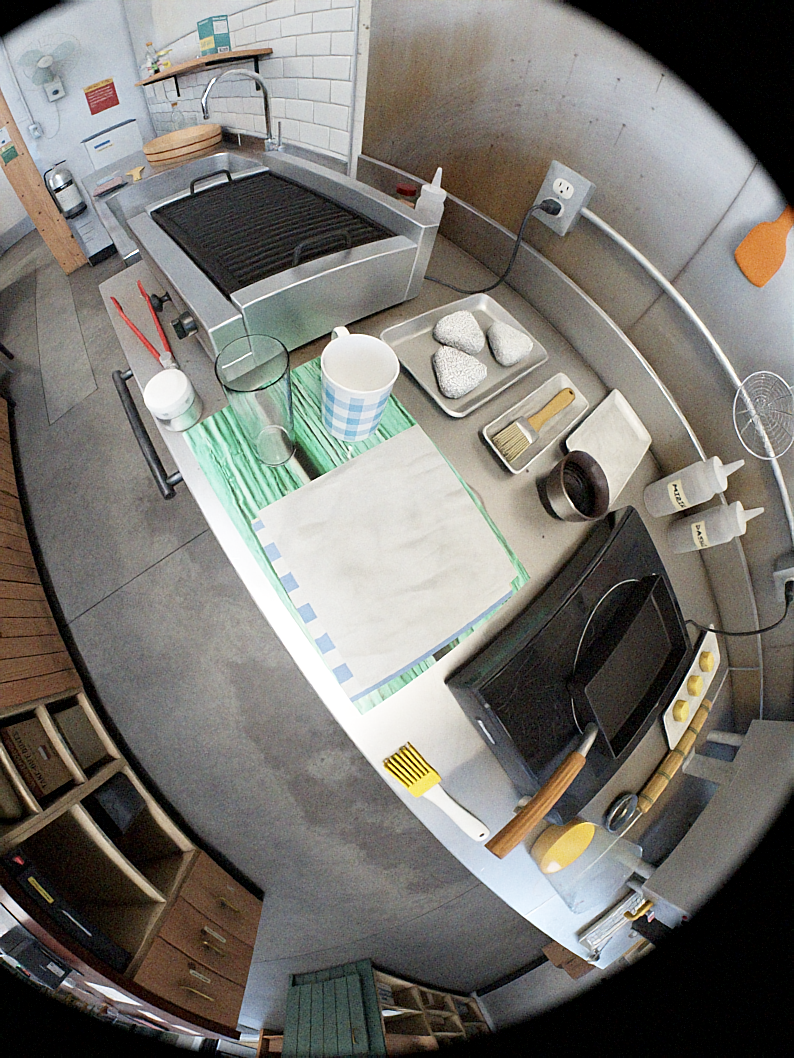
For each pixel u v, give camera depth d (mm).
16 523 1127
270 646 1157
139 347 443
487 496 372
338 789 988
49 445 1404
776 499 151
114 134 887
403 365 398
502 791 267
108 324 1631
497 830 248
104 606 1190
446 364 381
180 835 818
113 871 485
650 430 374
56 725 796
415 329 435
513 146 258
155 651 1145
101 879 461
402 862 852
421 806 270
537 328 457
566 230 291
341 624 331
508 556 351
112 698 1080
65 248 1647
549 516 364
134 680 1108
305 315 362
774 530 160
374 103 350
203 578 1227
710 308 168
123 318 438
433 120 313
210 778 997
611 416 401
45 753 646
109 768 817
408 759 280
